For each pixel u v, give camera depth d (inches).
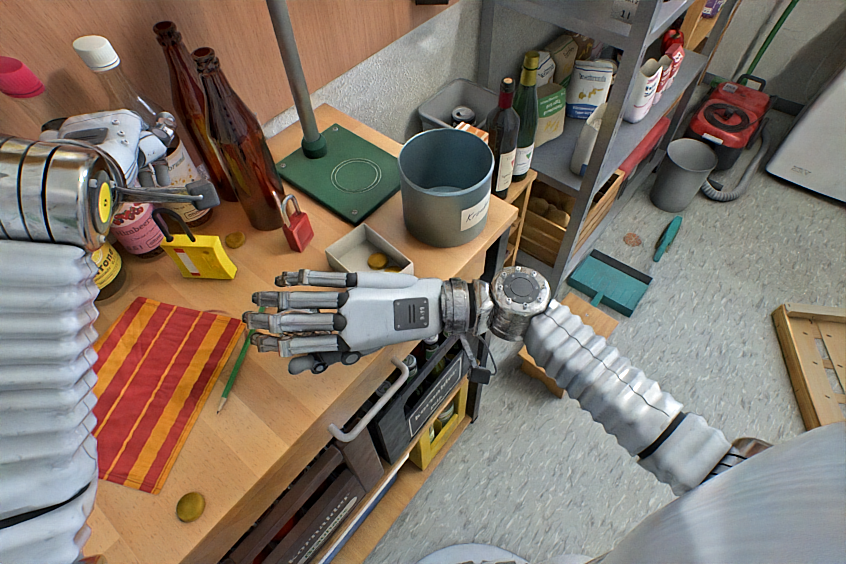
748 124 76.82
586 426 58.04
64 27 20.97
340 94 36.42
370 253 27.05
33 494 11.62
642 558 4.25
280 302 18.82
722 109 79.97
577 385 18.93
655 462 17.12
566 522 52.10
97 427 21.51
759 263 71.77
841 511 3.23
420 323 20.01
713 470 16.42
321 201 28.99
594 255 72.61
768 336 64.73
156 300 25.48
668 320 66.33
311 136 30.00
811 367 61.76
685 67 65.05
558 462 55.69
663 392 18.30
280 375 22.94
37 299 11.11
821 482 3.74
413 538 51.37
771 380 61.11
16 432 11.37
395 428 33.72
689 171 69.89
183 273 26.00
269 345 19.41
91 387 12.92
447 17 41.71
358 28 33.77
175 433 21.35
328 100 35.77
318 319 18.76
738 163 84.37
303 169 30.49
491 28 45.45
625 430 18.23
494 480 54.62
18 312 11.13
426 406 37.77
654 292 68.98
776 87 90.67
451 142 27.26
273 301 19.19
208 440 21.21
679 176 71.51
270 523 25.39
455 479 54.72
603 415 18.75
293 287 25.86
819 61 84.98
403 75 41.10
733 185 81.23
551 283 65.51
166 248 24.22
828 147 72.98
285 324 18.71
